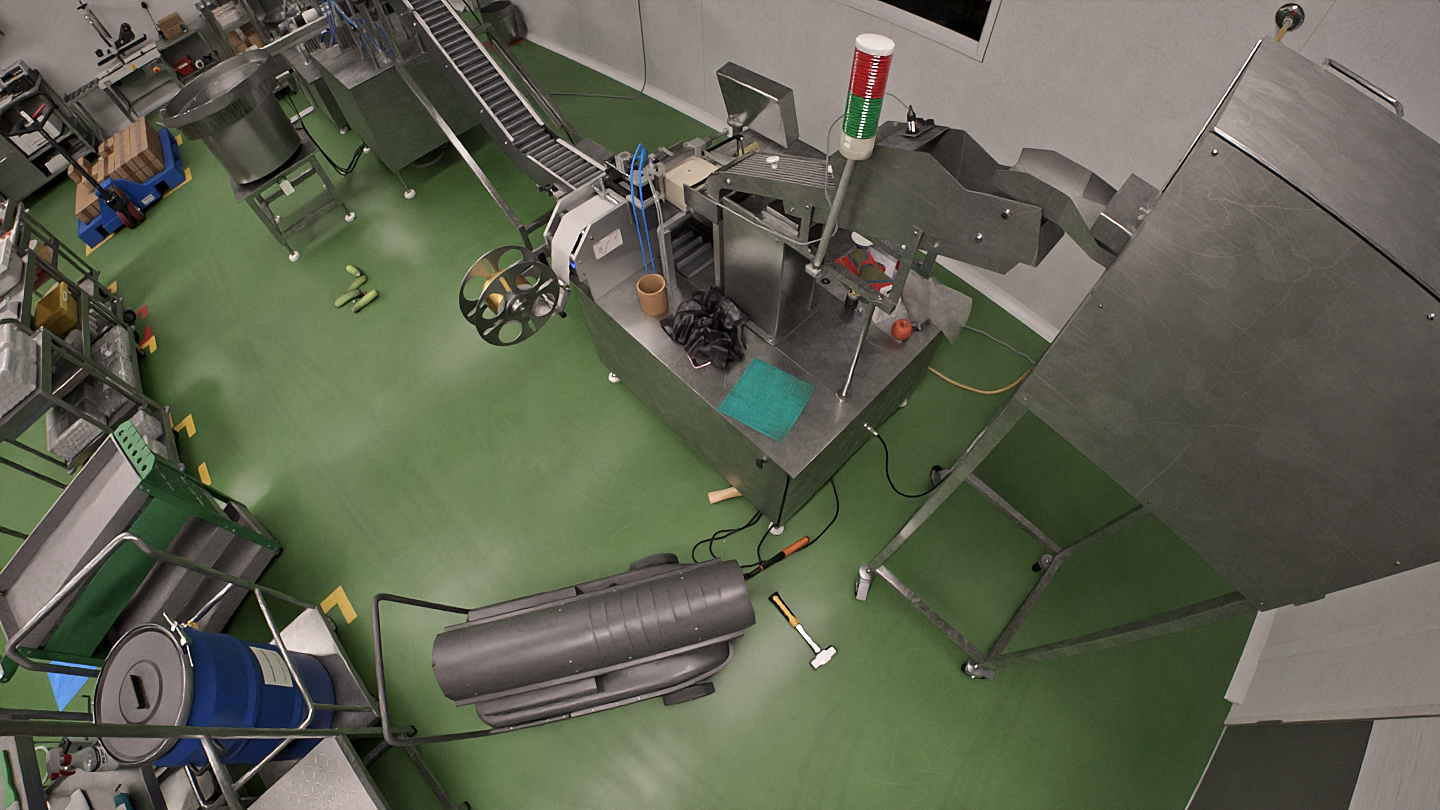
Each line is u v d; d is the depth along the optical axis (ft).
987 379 7.727
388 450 7.046
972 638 6.007
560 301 5.383
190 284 8.781
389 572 6.233
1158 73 4.564
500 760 5.275
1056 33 5.089
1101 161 5.761
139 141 9.946
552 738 5.429
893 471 7.023
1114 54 4.780
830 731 5.539
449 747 5.298
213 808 3.490
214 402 7.392
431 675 5.672
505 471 6.940
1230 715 5.322
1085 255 6.808
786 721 5.592
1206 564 6.352
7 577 3.494
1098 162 5.800
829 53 7.587
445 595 6.138
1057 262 7.241
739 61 8.986
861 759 5.388
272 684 4.091
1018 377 7.759
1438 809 2.395
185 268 9.032
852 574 6.388
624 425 7.287
